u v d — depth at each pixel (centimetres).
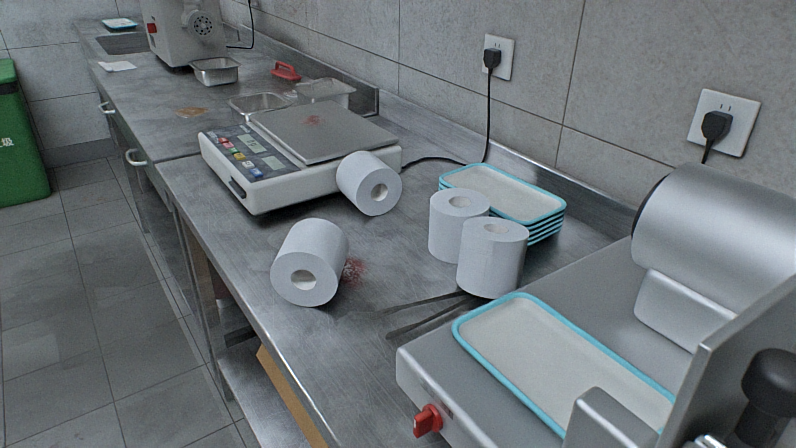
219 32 204.0
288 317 81.3
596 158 102.6
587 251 97.8
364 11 156.8
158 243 216.0
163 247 213.5
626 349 64.2
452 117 136.3
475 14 118.7
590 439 39.3
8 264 236.2
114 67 206.4
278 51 214.2
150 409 168.7
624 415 38.3
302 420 134.1
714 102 80.3
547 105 109.0
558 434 51.9
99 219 271.0
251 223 105.5
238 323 174.8
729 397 36.2
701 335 61.0
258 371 156.8
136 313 208.4
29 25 287.6
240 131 125.8
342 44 173.6
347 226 104.8
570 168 108.7
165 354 189.5
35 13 286.9
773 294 32.4
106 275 229.8
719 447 30.6
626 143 96.1
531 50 108.3
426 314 82.2
